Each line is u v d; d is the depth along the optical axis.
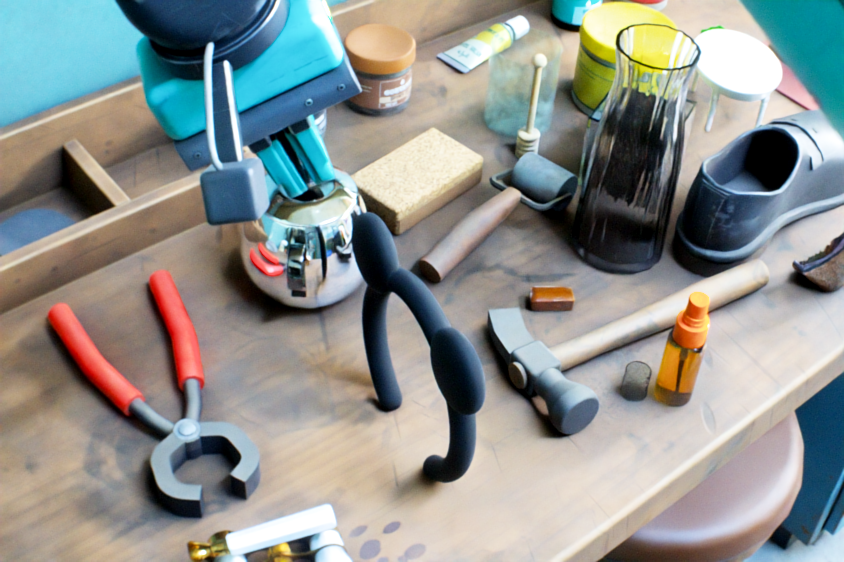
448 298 0.988
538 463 0.873
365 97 1.142
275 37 0.558
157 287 0.926
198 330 0.921
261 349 0.916
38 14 0.927
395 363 0.926
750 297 1.039
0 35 0.910
